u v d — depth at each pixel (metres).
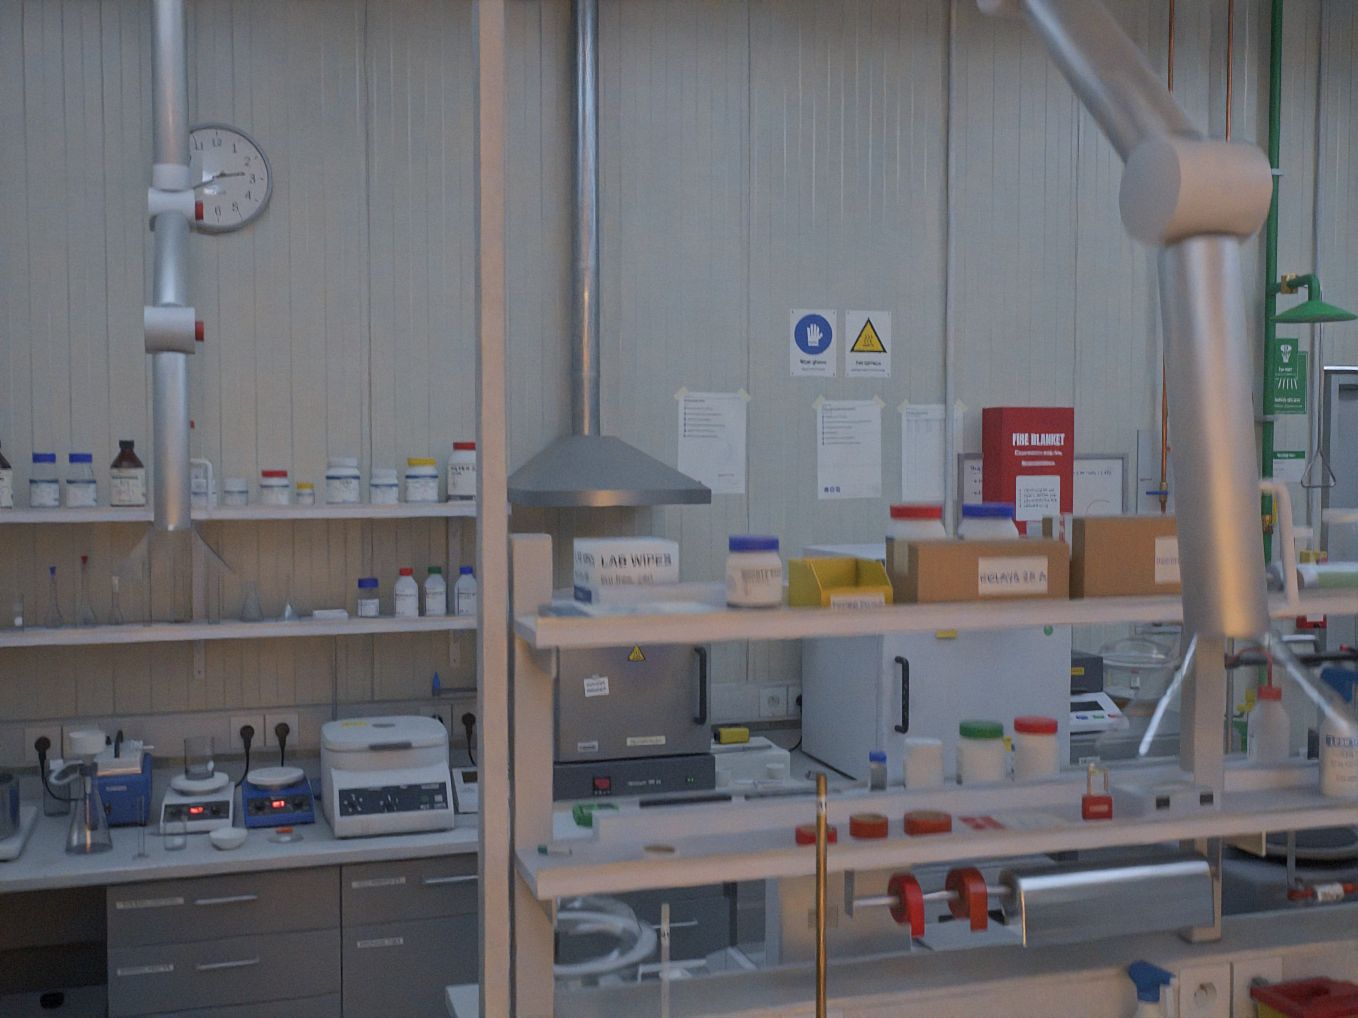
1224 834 2.027
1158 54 4.709
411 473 3.929
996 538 1.990
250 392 3.933
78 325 3.801
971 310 4.554
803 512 4.417
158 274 3.215
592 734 3.628
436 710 3.930
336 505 3.767
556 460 3.874
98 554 3.839
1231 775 2.195
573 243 4.084
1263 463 4.845
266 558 3.964
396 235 4.028
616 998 1.969
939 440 4.539
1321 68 4.866
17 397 3.766
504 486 1.848
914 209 4.482
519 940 1.885
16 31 3.730
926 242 4.499
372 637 4.056
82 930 3.688
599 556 1.940
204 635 3.685
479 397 1.848
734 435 4.341
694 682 3.701
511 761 1.894
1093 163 4.657
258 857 3.265
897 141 4.456
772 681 4.391
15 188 3.745
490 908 1.866
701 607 1.854
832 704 4.095
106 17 3.791
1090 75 1.513
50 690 3.819
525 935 1.887
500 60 1.824
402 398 4.052
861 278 4.440
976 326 4.561
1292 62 4.859
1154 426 4.765
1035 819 2.024
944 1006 2.010
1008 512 2.139
